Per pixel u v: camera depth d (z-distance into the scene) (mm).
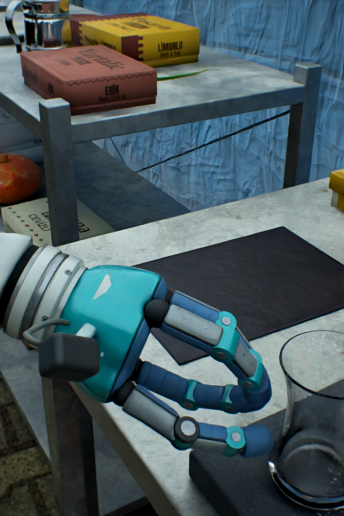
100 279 373
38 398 1589
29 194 1619
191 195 2122
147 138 2324
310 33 1499
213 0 1778
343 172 812
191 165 2082
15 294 363
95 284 370
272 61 1637
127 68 972
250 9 1667
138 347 352
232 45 1758
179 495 426
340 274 675
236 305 623
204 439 358
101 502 1315
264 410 497
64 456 818
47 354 298
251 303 626
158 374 412
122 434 478
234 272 678
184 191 2154
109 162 1896
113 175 1806
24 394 1602
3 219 1462
